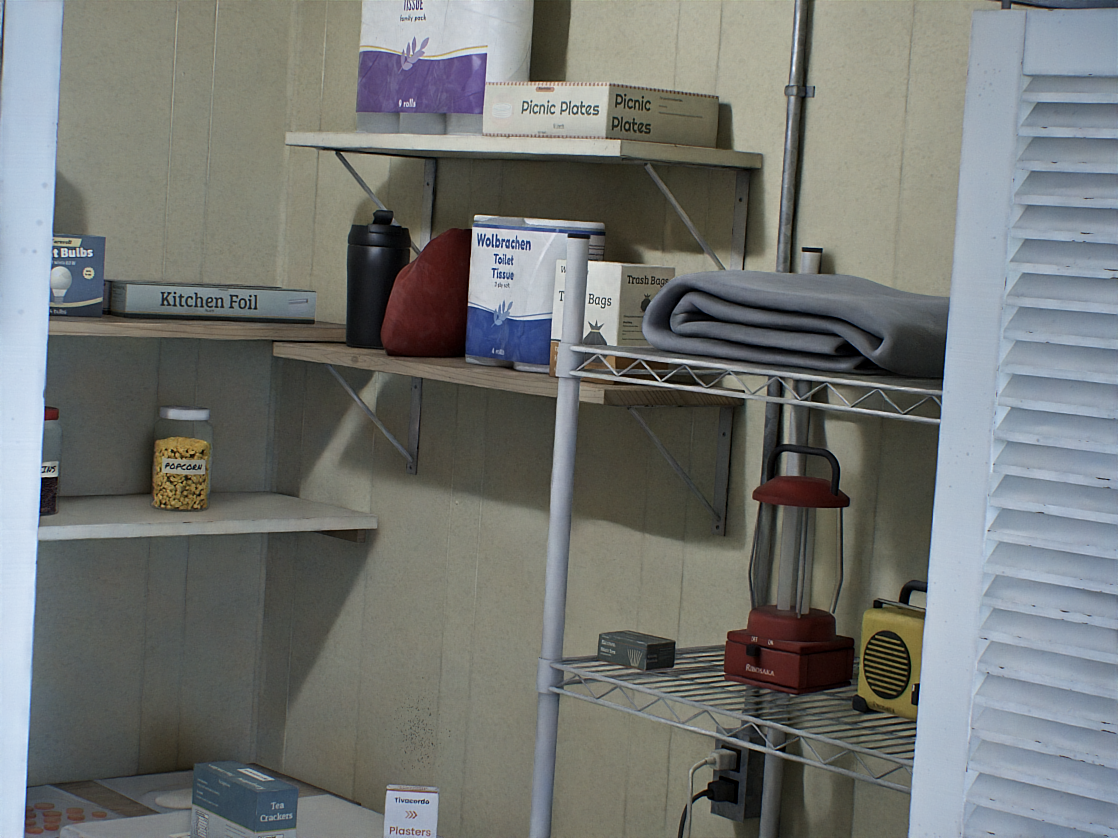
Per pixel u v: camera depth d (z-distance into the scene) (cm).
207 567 395.2
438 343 343.9
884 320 256.8
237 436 396.3
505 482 355.6
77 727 383.1
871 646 263.9
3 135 111.6
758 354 268.3
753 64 317.1
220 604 397.5
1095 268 187.5
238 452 396.7
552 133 312.1
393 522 376.1
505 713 355.7
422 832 332.9
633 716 334.8
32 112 112.2
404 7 345.7
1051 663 191.6
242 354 395.3
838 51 305.8
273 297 371.9
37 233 112.9
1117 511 186.8
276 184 396.1
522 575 352.7
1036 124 191.0
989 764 194.6
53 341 373.7
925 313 263.7
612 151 301.4
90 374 378.2
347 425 385.2
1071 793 191.4
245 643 401.3
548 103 312.4
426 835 332.9
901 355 256.1
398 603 375.2
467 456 362.3
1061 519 191.6
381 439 378.4
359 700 382.9
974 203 194.3
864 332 259.5
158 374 385.9
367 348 355.4
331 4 388.3
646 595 332.8
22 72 111.8
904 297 283.6
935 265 293.9
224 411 394.2
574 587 344.1
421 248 369.7
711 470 323.2
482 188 359.5
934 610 197.4
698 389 265.0
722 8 321.6
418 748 371.5
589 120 307.3
